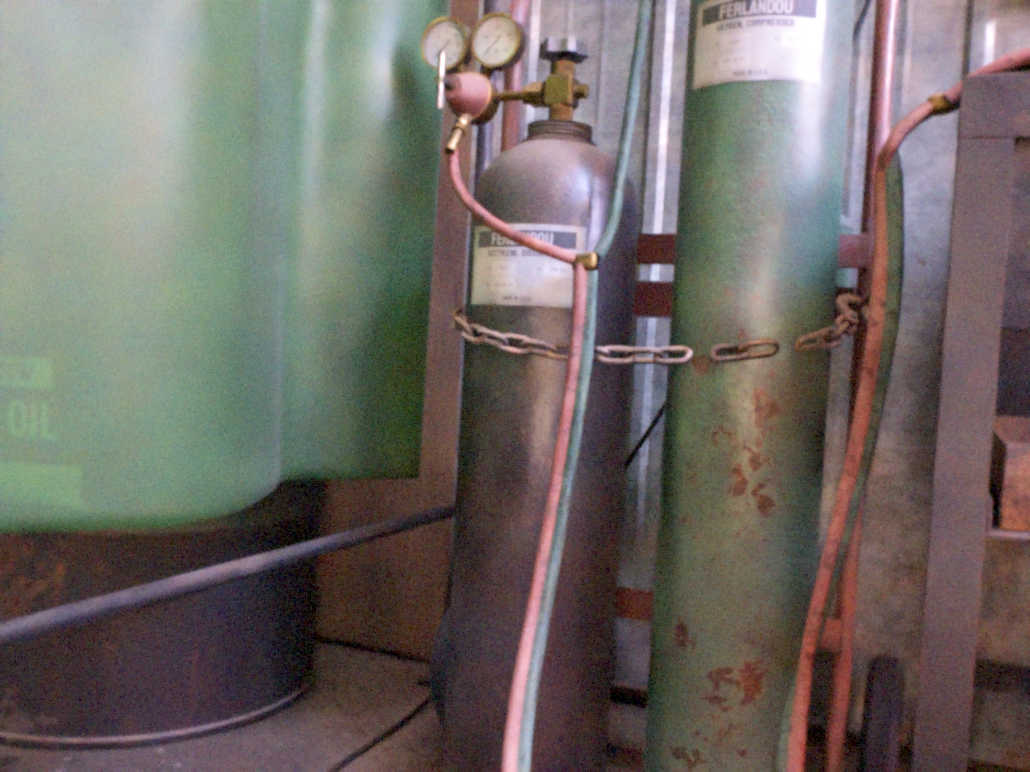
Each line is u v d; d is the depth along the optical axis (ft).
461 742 3.818
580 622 3.730
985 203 2.505
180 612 4.416
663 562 3.603
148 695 4.372
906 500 4.672
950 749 2.561
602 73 5.227
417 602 5.739
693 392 3.476
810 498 3.463
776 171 3.334
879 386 2.944
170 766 4.191
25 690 4.288
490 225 3.651
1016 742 4.502
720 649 3.423
